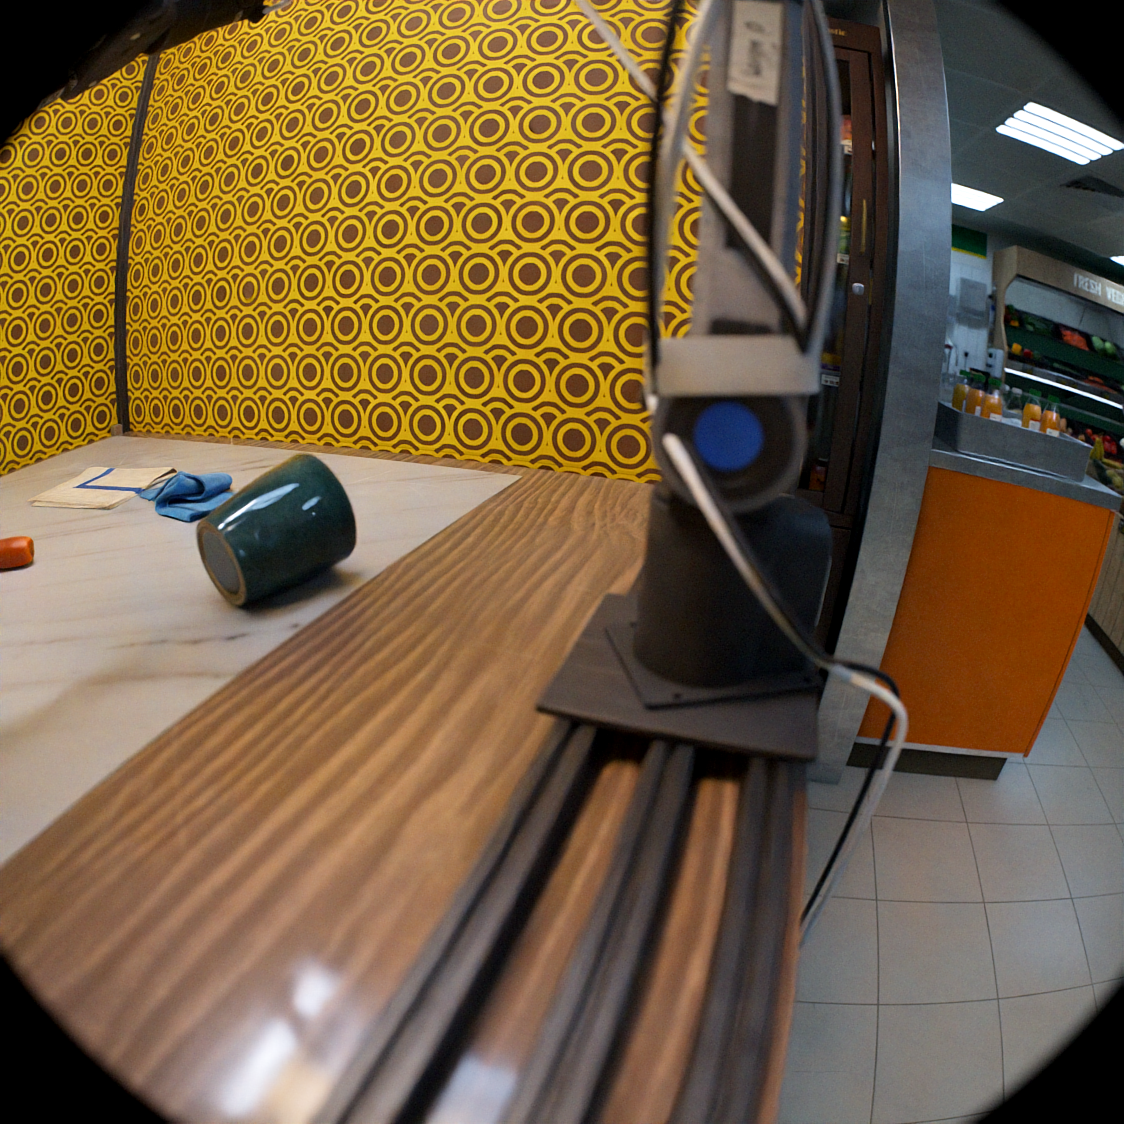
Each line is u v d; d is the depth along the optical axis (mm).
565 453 750
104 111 649
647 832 223
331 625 387
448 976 154
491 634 392
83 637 330
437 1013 140
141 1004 126
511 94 608
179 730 269
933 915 1072
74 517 536
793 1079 747
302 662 344
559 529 574
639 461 728
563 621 414
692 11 510
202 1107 98
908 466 1225
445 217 687
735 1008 148
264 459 766
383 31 604
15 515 533
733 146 213
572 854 231
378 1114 104
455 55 601
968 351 4325
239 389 860
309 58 640
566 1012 145
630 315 673
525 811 228
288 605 405
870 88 1079
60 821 189
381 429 810
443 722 306
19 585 381
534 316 703
